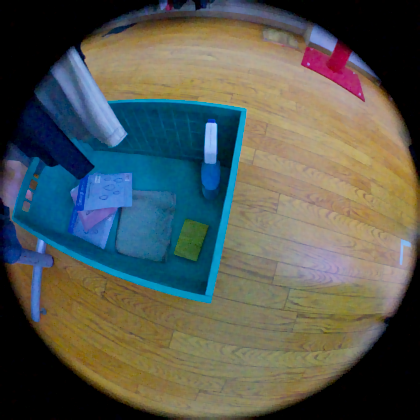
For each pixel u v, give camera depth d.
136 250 0.555
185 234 0.566
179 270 0.559
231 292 0.549
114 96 0.815
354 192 0.643
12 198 0.655
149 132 0.542
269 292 0.546
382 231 0.590
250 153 0.687
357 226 0.600
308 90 0.825
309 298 0.533
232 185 0.335
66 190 0.578
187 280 0.486
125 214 0.592
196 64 0.881
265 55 0.936
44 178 0.448
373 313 0.484
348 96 0.847
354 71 1.010
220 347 0.493
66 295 0.529
